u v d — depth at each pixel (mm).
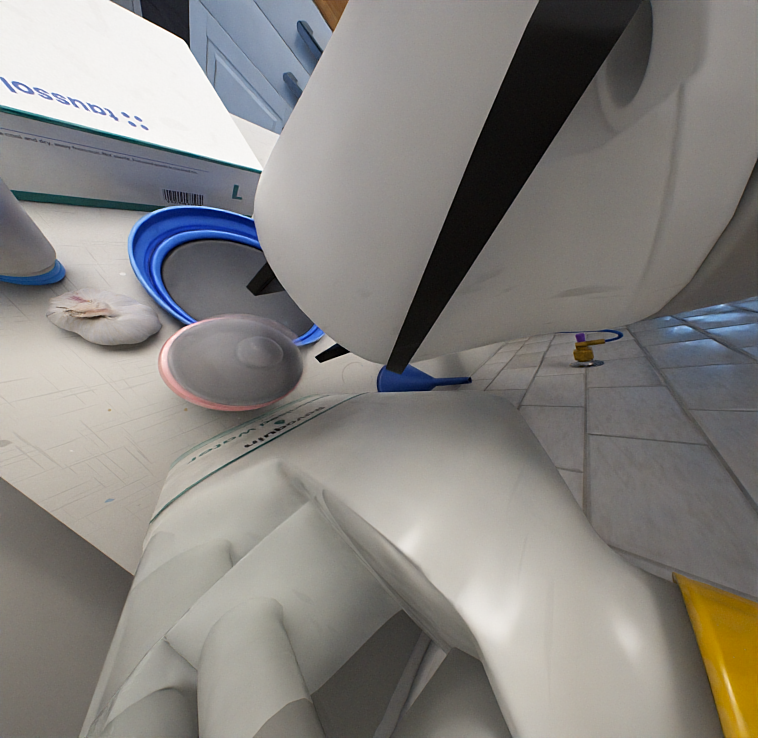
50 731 90
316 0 580
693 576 114
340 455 77
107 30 131
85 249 157
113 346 160
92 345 154
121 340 145
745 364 264
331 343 290
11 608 106
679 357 328
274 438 121
